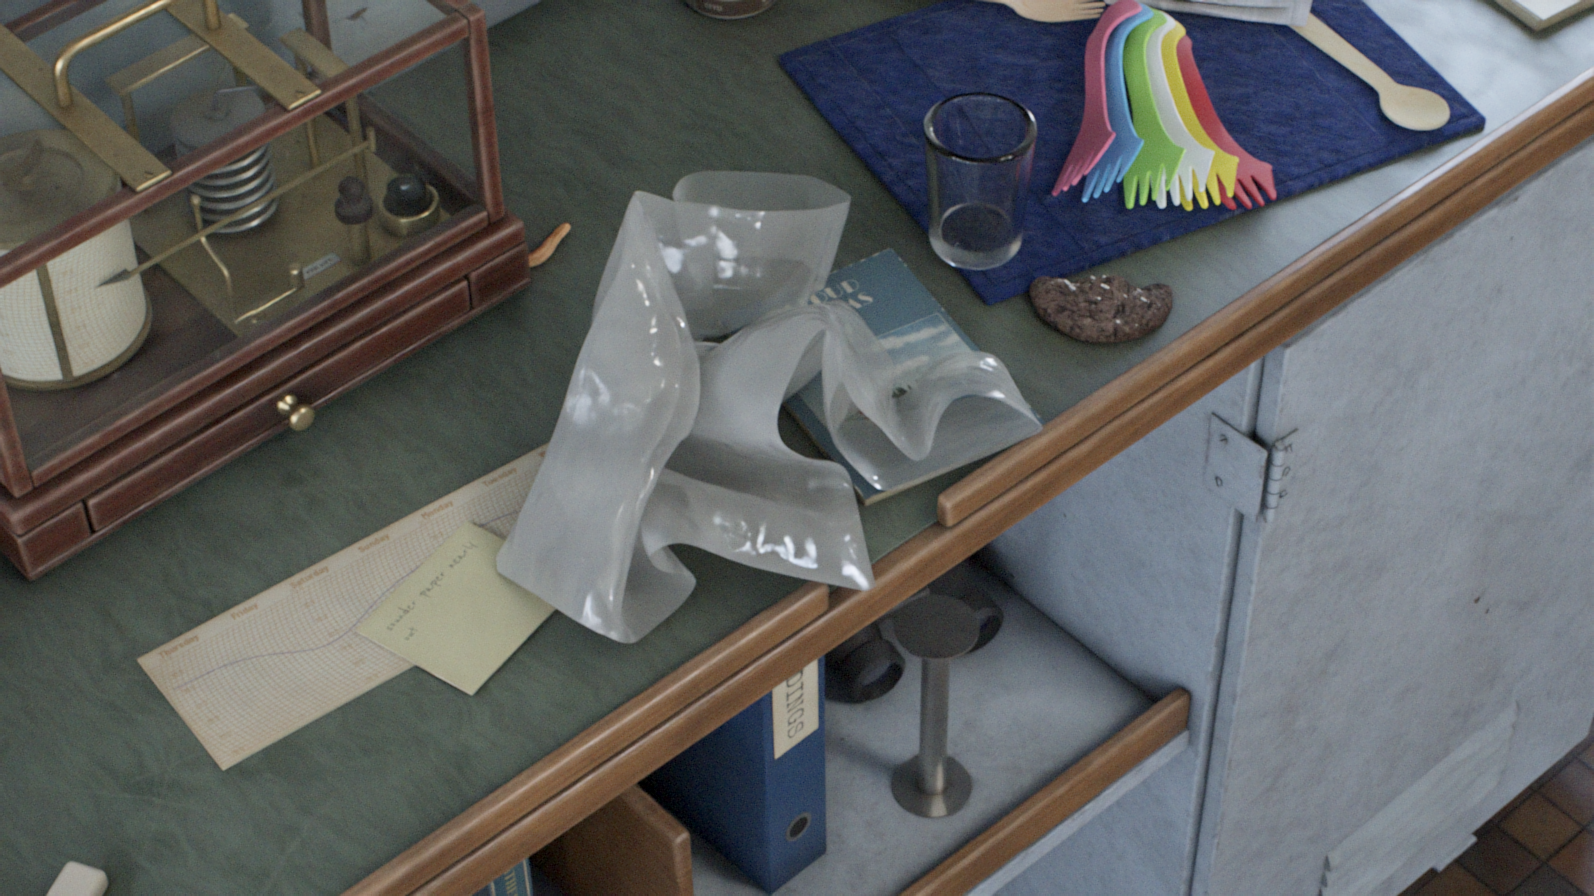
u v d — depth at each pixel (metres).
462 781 1.462
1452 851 2.586
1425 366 1.899
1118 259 1.718
